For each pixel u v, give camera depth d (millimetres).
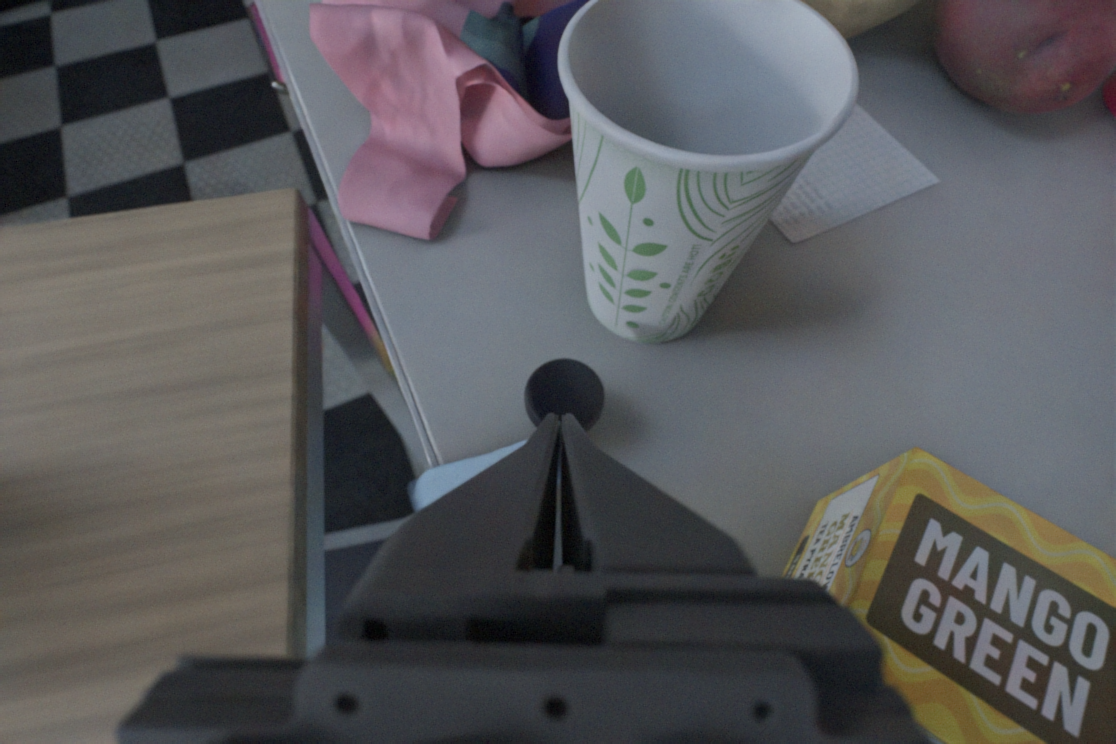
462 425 216
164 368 254
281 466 234
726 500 203
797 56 166
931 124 297
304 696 53
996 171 281
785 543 197
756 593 66
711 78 188
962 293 246
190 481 230
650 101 197
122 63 1737
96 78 1703
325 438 1178
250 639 204
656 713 53
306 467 248
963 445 214
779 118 179
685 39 180
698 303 206
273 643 203
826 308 242
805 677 53
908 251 257
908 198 272
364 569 822
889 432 216
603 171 153
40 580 212
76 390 249
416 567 69
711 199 145
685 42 181
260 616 207
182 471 232
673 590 66
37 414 243
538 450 115
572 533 100
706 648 58
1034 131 295
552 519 122
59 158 1546
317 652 55
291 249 286
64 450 236
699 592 66
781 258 255
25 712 193
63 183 1504
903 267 253
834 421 218
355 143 286
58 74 1710
